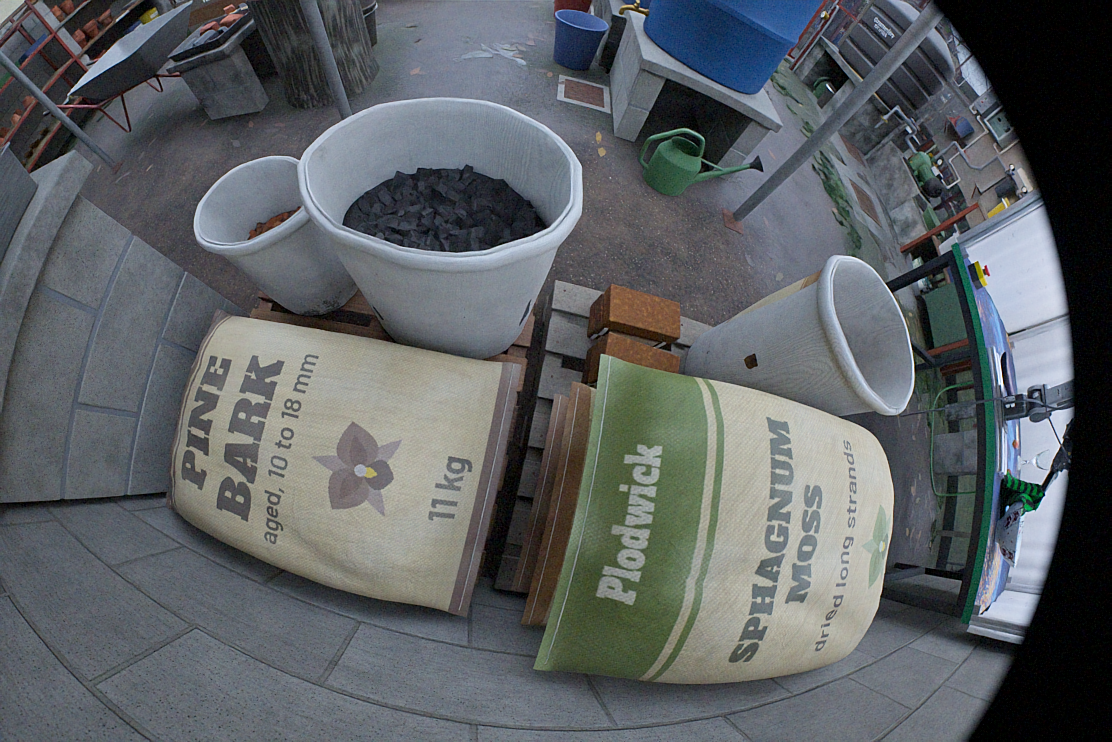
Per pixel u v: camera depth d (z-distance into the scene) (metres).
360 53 1.080
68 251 0.357
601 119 1.177
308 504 0.470
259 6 0.681
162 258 0.602
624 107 1.020
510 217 0.524
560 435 0.809
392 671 0.405
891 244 1.085
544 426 0.847
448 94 1.213
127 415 0.595
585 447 0.616
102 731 0.113
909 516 0.812
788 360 0.473
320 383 0.507
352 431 0.490
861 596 0.231
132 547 0.447
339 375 0.511
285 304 0.819
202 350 0.565
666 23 0.653
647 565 0.354
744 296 1.027
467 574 0.597
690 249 1.060
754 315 0.570
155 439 0.692
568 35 1.056
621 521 0.408
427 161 0.555
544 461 0.814
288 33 0.833
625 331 0.770
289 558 0.473
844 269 0.399
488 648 0.523
